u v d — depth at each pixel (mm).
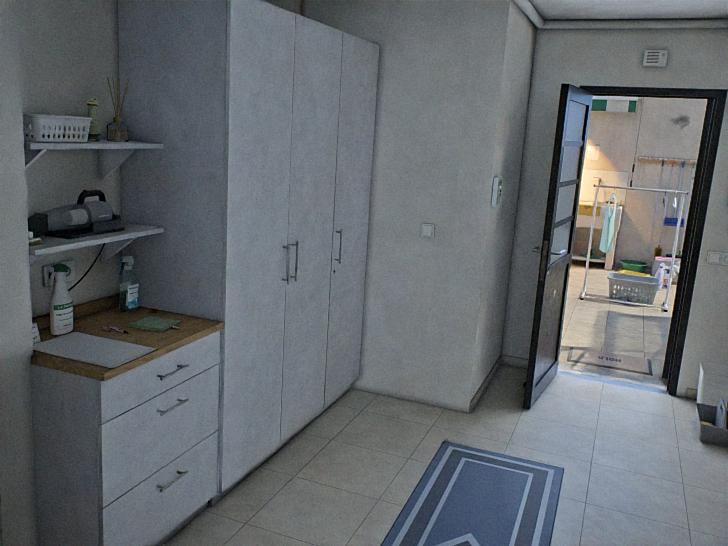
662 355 5604
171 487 2661
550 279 4321
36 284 2566
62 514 2383
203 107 2690
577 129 4391
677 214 9201
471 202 3977
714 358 4591
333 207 3704
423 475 3406
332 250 3769
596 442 3915
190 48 2666
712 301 4536
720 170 4387
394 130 4081
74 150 2651
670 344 4924
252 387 3121
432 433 3896
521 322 5049
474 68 3840
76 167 2671
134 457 2423
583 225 9112
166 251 2881
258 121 2861
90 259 2806
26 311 2268
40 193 2527
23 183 2189
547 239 4077
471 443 3801
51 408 2315
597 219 9031
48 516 2412
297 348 3515
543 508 3175
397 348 4320
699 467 3695
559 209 4274
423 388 4299
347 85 3662
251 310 3018
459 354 4167
